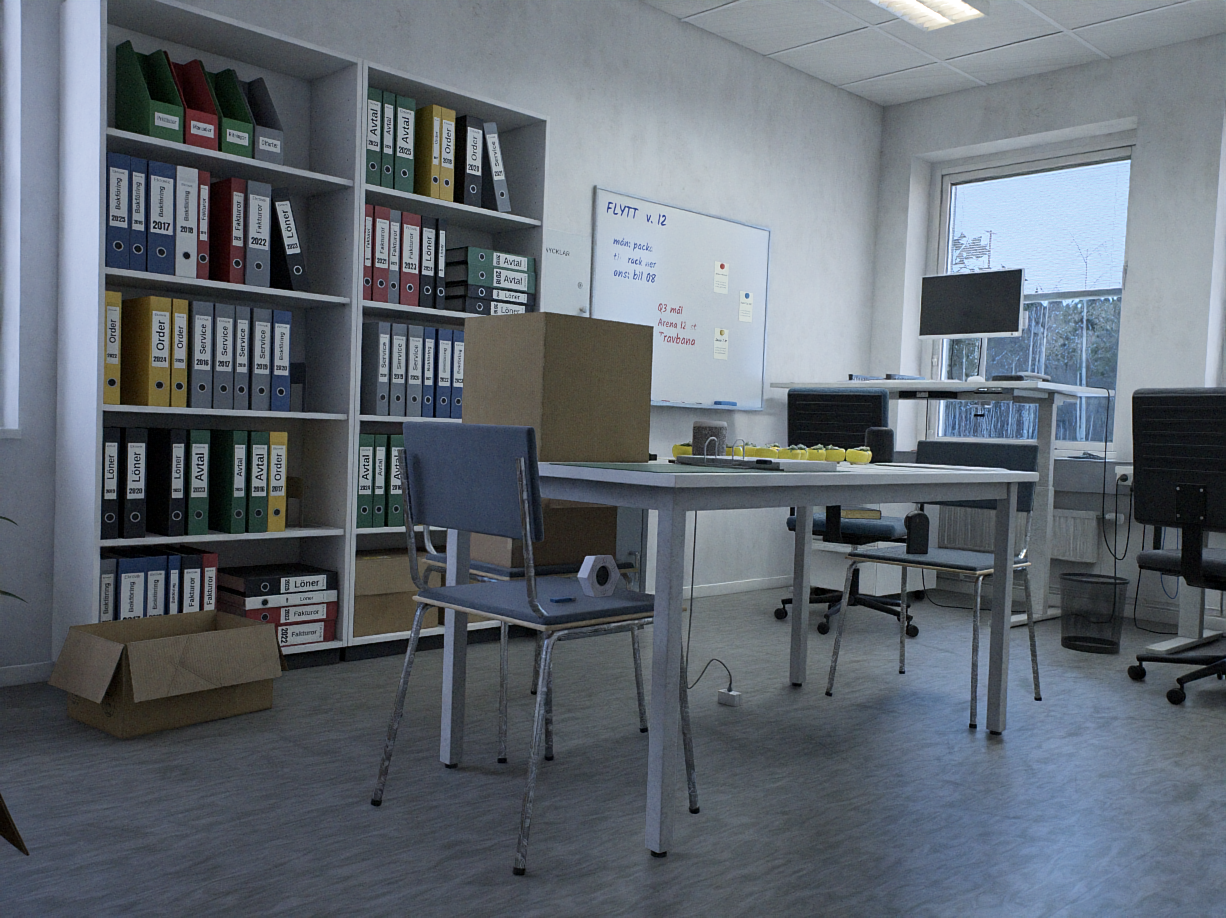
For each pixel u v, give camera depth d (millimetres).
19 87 3155
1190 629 4565
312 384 3744
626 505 2156
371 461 3654
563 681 3486
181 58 3437
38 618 3254
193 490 3249
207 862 2002
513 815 2286
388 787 2431
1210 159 5029
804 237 5789
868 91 5958
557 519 2801
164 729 2806
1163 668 4090
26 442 3205
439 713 3054
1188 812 2493
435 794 2396
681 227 5093
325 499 3683
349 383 3572
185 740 2729
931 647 4301
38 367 3216
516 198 4219
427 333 3787
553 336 2366
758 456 2782
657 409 5068
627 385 2533
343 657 3656
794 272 5745
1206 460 3437
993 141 5771
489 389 2486
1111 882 2075
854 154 6066
